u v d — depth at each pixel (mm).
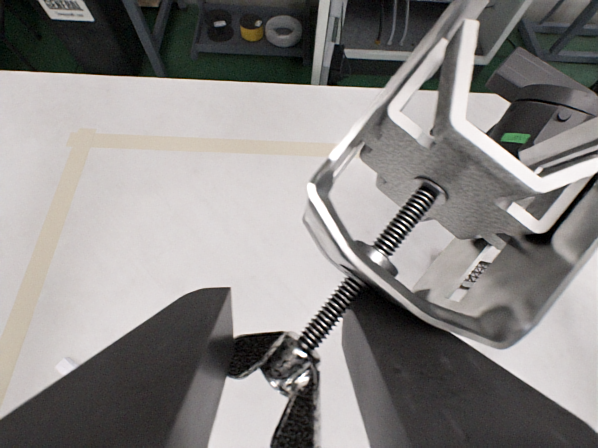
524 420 54
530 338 327
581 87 253
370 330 81
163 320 86
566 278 67
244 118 424
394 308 93
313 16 1748
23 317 311
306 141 413
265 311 325
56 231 348
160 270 336
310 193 70
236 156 399
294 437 83
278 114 429
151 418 54
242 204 372
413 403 58
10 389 286
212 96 436
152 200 369
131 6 1145
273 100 439
